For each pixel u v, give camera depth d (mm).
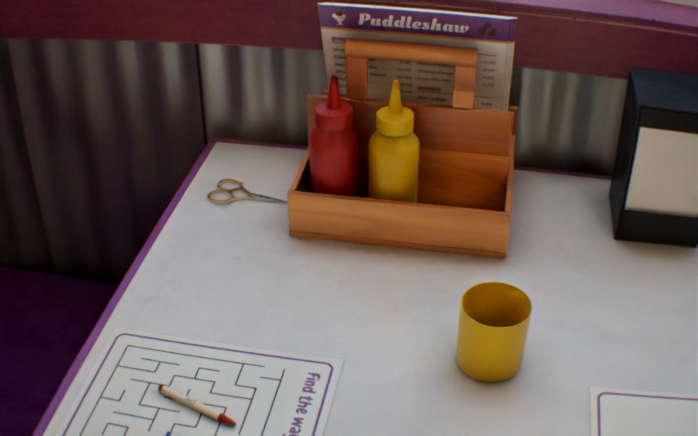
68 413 806
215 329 914
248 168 1185
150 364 867
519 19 1076
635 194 1008
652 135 959
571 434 786
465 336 833
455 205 1081
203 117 1258
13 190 1412
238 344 895
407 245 1029
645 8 1068
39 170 1376
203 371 860
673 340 889
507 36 958
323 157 1002
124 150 1323
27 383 1235
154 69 1229
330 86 977
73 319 1360
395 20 969
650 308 935
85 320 1359
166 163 1319
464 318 825
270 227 1070
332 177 1014
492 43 972
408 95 1074
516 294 855
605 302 946
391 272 995
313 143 1003
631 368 857
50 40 1233
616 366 860
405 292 965
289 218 1040
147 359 873
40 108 1316
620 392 828
